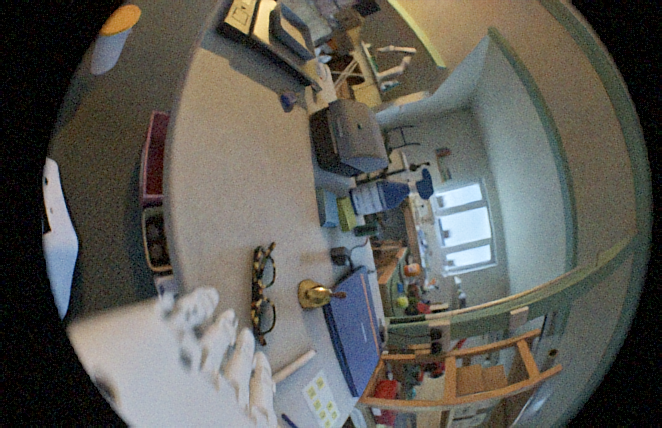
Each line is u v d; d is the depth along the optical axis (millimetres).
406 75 2569
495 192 2523
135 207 456
